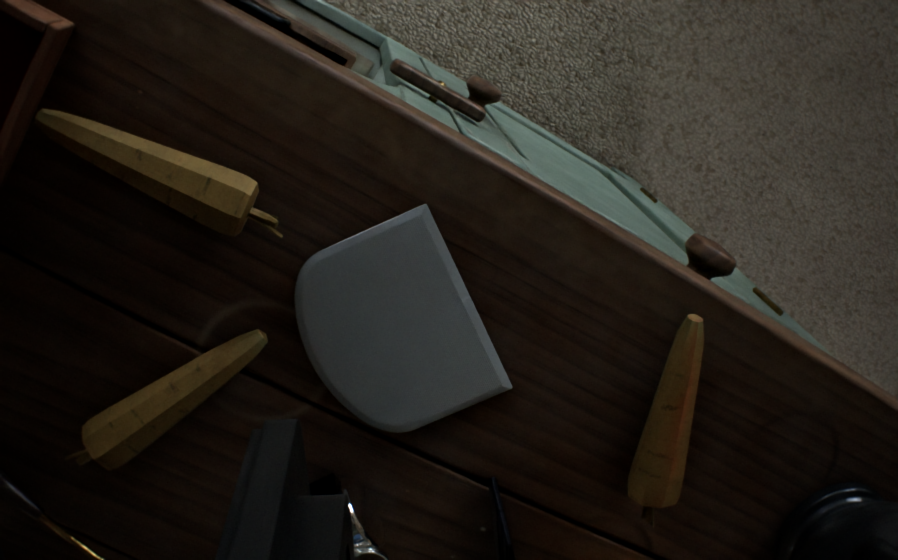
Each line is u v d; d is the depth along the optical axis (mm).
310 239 462
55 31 385
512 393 506
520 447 519
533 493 532
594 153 1371
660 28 1311
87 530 513
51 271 456
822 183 1425
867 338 1543
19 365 471
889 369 1573
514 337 493
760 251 1458
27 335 465
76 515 509
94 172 438
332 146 446
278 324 477
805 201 1434
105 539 517
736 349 510
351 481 500
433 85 747
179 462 502
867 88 1374
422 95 758
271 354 483
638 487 508
